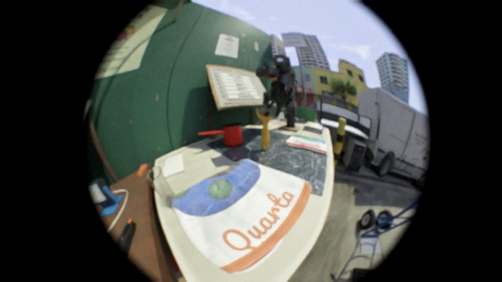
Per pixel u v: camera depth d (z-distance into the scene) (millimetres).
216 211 92
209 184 138
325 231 315
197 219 70
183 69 278
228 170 186
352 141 990
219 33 260
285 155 348
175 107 345
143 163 169
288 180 157
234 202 112
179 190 163
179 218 56
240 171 179
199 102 464
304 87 1019
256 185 146
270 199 118
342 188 784
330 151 354
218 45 353
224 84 415
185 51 193
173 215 79
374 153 468
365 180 556
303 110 902
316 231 72
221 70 425
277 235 64
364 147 726
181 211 71
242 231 68
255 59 688
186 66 282
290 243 67
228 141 411
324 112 1514
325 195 155
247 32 426
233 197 121
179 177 210
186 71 304
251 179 160
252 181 155
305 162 297
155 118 243
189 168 262
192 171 251
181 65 247
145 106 145
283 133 600
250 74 620
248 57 618
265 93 357
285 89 288
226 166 292
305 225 99
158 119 264
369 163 846
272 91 318
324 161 287
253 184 148
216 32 233
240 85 498
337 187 852
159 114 263
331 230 276
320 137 532
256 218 88
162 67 128
